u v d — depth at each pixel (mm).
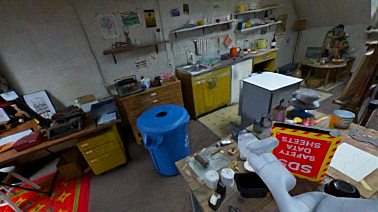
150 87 2298
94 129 1672
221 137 2336
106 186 1882
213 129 2538
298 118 1238
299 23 3616
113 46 2178
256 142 439
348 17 3123
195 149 2201
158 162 1789
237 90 2991
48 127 1784
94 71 2318
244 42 3315
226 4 2830
